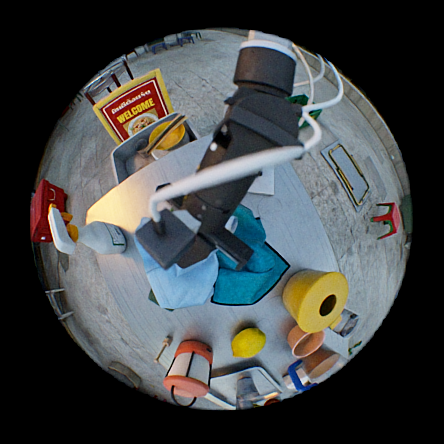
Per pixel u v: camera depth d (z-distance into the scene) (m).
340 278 0.225
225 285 0.327
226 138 0.165
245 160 0.058
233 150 0.118
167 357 0.304
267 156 0.058
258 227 0.328
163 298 0.286
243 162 0.058
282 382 0.275
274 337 0.316
